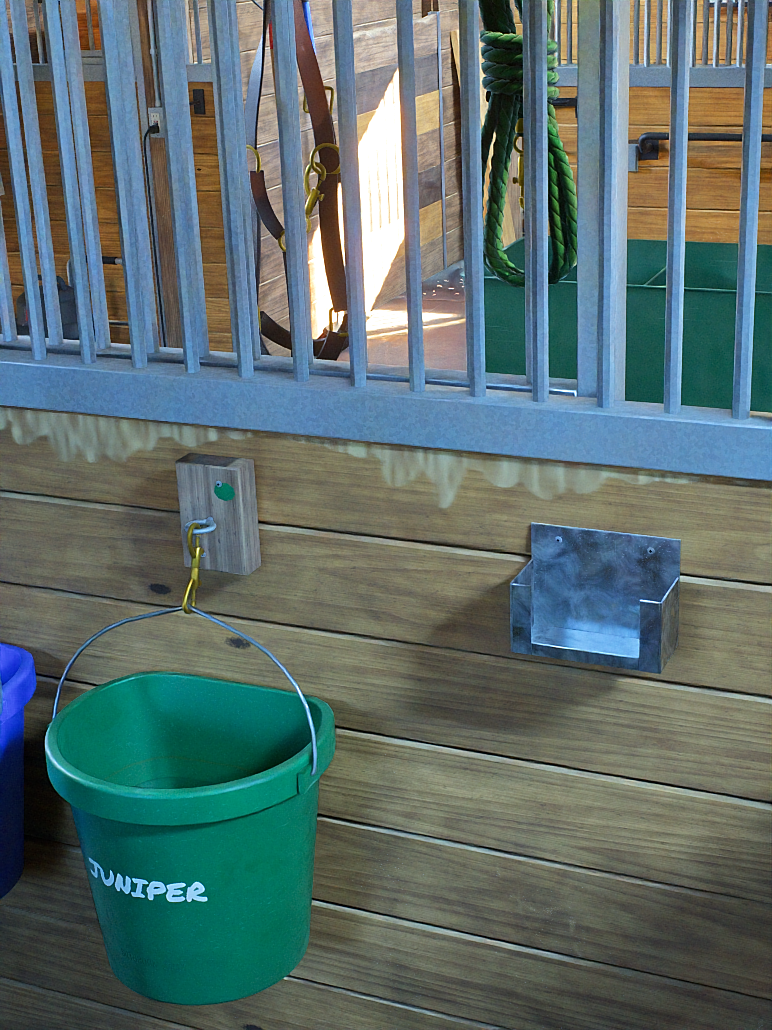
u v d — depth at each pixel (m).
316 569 2.010
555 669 1.925
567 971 2.067
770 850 1.889
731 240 5.271
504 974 2.110
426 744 2.040
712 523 1.780
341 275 2.025
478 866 2.068
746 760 1.863
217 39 1.828
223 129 1.864
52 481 2.131
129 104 1.984
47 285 2.124
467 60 1.720
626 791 1.940
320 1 6.929
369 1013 2.229
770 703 1.827
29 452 2.130
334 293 2.031
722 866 1.923
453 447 1.866
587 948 2.044
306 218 2.005
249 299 2.010
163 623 2.139
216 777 2.157
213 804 1.853
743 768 1.868
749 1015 1.980
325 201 1.994
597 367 1.787
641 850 1.960
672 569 1.813
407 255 1.826
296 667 2.076
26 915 2.439
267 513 2.012
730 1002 1.984
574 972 2.064
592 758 1.945
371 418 1.896
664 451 1.764
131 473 2.075
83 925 2.403
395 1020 2.215
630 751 1.921
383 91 7.629
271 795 1.885
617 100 1.729
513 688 1.956
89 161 2.041
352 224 1.842
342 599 2.010
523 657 1.934
